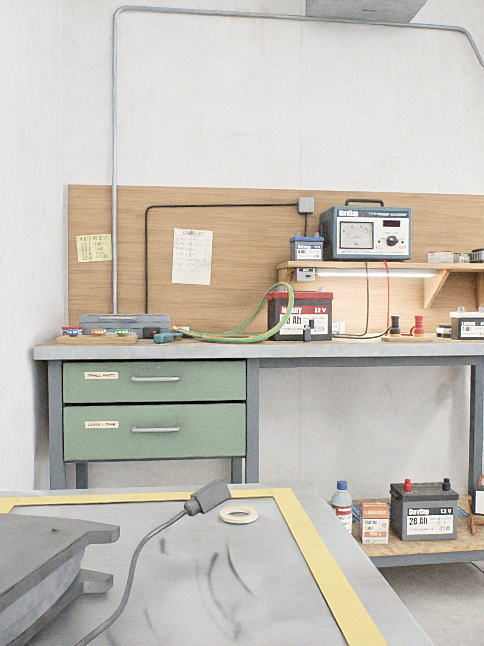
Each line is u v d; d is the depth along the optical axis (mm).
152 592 246
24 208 1603
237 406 1739
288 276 2084
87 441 1691
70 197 2145
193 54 2199
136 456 1709
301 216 2251
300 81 2252
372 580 257
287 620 225
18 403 1537
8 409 1444
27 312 1636
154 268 2191
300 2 2240
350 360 1790
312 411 2306
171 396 1715
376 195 2283
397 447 2354
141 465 2234
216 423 1734
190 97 2204
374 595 244
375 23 2261
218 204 2203
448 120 2329
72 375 1679
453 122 2331
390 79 2294
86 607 234
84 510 344
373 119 2292
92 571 249
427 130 2320
